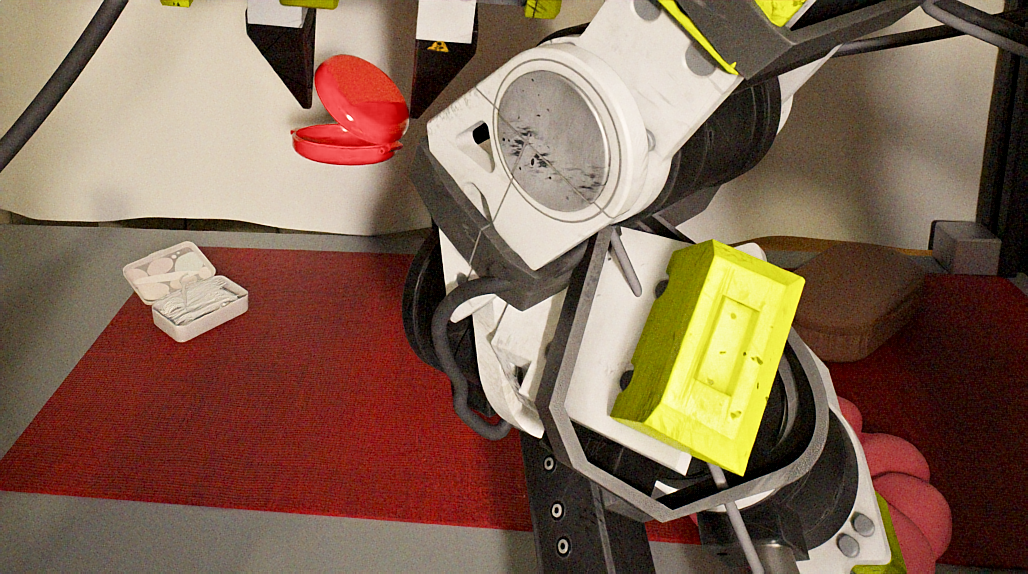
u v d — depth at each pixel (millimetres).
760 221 626
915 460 367
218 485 401
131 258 624
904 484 348
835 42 197
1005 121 560
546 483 293
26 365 500
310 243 639
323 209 653
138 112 672
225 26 647
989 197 576
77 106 667
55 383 483
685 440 185
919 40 287
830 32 180
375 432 434
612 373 221
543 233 224
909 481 349
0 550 370
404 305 301
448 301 250
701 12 183
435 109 641
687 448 188
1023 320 513
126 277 551
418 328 299
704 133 212
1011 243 558
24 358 507
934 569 326
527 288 231
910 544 323
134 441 432
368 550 365
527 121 220
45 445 431
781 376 236
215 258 617
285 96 640
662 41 198
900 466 365
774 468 227
